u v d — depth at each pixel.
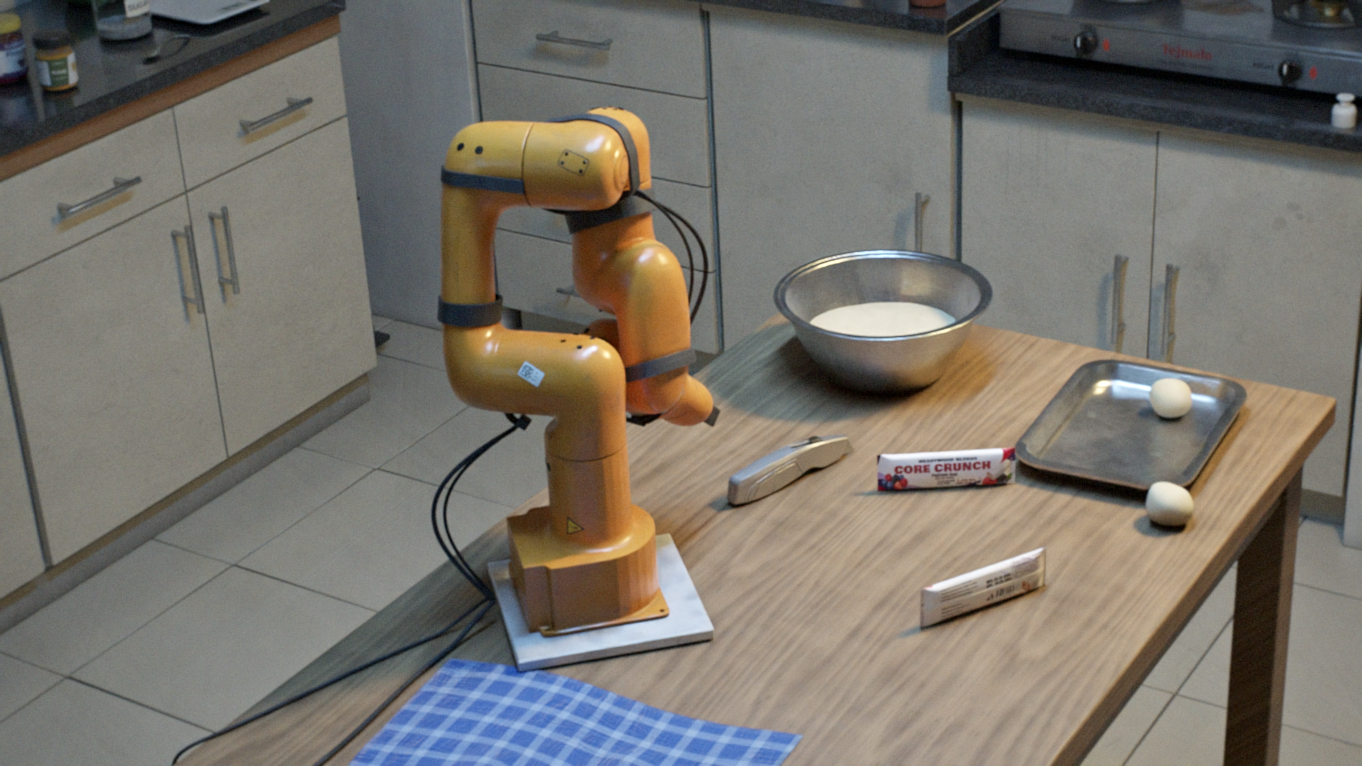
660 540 2.344
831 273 2.759
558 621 2.184
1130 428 2.543
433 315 4.875
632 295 2.160
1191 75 3.852
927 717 2.061
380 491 4.247
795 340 2.796
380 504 4.201
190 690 3.672
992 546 2.328
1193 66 3.772
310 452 4.403
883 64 4.023
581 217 2.177
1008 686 2.100
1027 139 3.927
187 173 3.960
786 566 2.312
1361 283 3.699
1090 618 2.197
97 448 3.908
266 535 4.117
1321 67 3.653
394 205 4.805
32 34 4.055
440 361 4.745
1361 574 3.816
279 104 4.127
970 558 2.309
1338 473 3.862
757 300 4.394
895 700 2.088
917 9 3.932
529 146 2.077
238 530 4.139
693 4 4.178
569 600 2.176
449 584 2.313
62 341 3.787
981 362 2.715
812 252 4.276
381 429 4.476
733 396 2.666
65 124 3.664
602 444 2.138
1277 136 3.628
